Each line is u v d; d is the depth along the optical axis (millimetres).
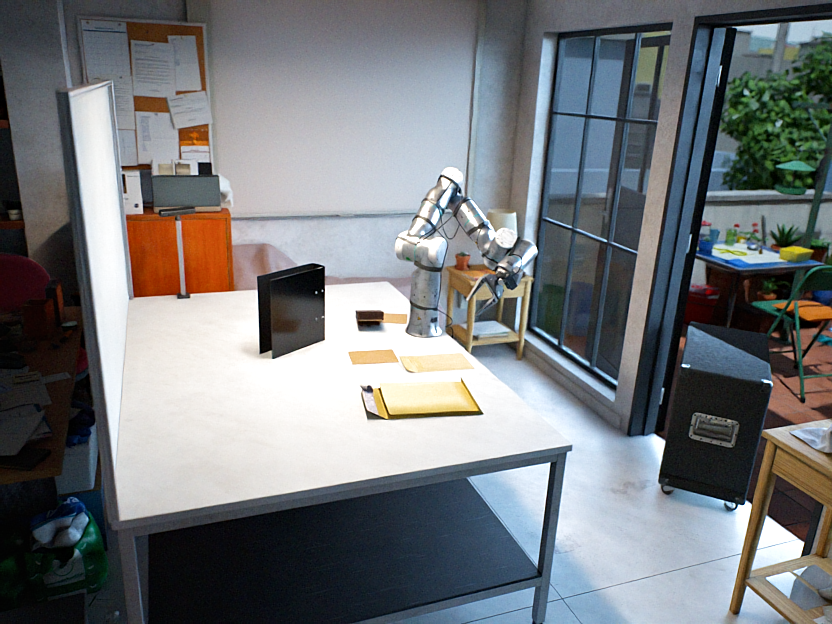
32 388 2202
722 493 2905
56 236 3566
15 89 3296
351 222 4312
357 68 3990
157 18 3580
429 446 2015
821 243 5574
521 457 2007
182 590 2075
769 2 2591
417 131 4240
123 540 1650
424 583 2150
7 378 2264
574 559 2637
